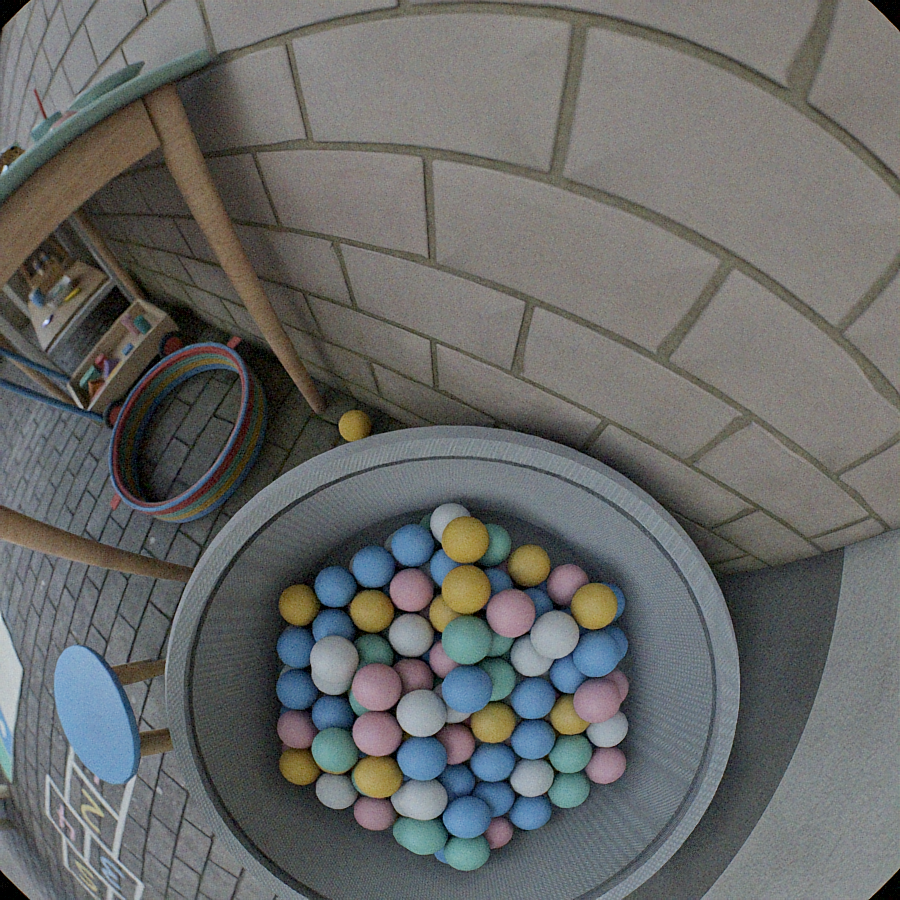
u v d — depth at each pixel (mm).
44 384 663
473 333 401
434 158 228
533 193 218
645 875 166
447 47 135
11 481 701
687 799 234
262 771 351
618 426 402
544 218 233
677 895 129
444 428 433
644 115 127
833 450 214
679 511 468
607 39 94
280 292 543
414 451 404
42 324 784
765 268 158
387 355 551
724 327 217
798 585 343
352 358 625
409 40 135
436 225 289
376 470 436
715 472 355
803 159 85
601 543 506
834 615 246
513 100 158
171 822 342
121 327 835
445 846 293
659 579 412
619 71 110
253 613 462
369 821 328
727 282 187
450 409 596
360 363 626
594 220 213
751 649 373
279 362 847
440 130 200
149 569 448
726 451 318
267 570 462
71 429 787
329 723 399
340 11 116
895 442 151
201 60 142
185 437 762
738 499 363
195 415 788
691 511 449
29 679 418
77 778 315
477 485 526
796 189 103
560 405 429
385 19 122
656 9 62
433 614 483
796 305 161
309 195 317
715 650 310
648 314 254
